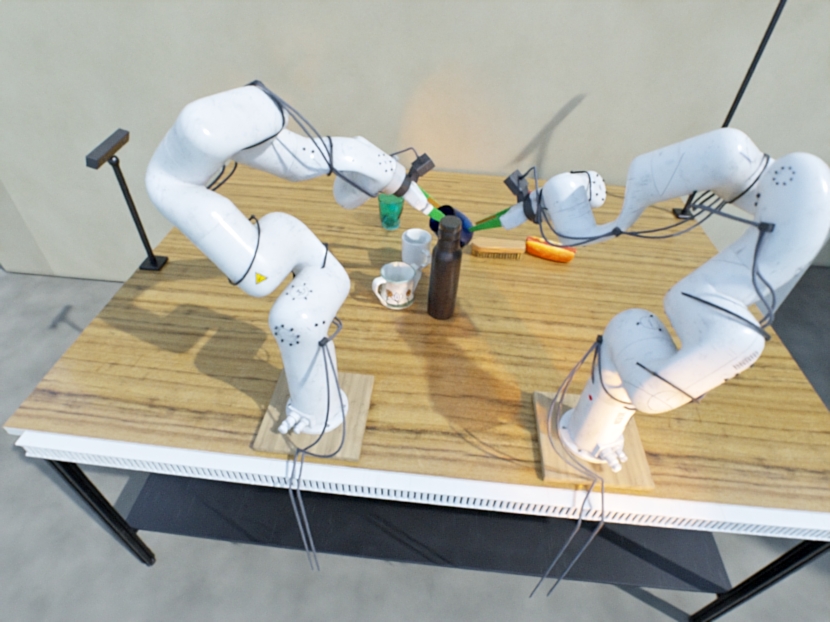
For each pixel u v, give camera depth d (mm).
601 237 822
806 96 1571
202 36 1633
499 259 1410
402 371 1069
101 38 1664
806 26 1436
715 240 1978
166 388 1008
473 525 1368
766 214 597
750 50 1499
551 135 1753
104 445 903
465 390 1034
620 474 875
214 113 641
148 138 1912
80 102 1833
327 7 1539
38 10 1617
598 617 1394
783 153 1707
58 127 1913
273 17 1573
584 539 1346
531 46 1560
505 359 1107
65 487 1635
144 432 925
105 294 2414
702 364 621
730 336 596
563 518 1391
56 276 2510
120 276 2451
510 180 996
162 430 930
